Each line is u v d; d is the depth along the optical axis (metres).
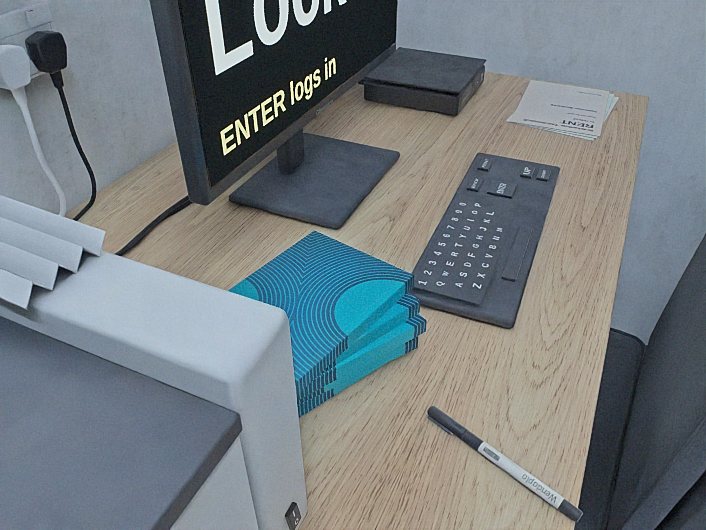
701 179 1.208
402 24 1.291
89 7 0.761
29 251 0.363
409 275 0.574
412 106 1.061
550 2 1.142
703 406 0.528
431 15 1.254
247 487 0.334
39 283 0.339
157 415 0.299
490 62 1.257
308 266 0.587
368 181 0.840
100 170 0.851
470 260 0.688
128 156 0.894
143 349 0.308
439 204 0.817
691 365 0.615
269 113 0.671
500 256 0.700
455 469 0.493
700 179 1.209
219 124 0.591
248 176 0.881
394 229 0.770
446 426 0.520
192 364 0.297
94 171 0.841
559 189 0.847
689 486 0.567
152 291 0.335
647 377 0.793
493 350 0.600
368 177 0.848
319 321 0.524
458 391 0.558
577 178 0.872
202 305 0.326
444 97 1.026
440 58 1.141
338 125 1.018
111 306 0.326
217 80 0.570
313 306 0.540
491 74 1.205
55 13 0.718
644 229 1.320
